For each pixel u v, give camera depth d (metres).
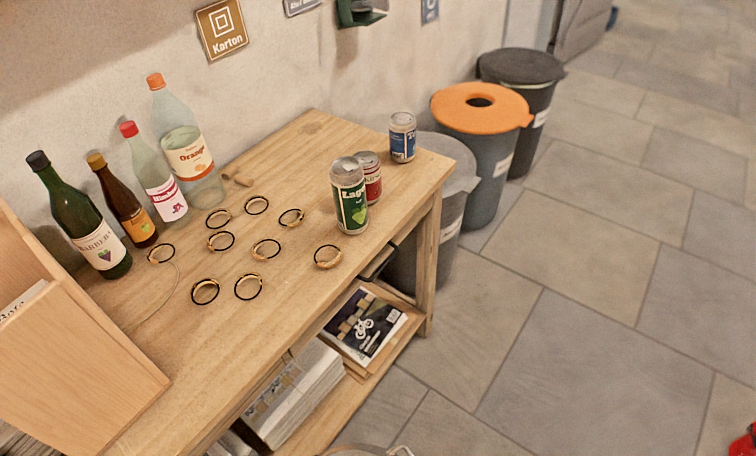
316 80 1.218
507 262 1.859
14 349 0.404
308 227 0.878
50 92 0.674
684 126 2.519
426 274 1.312
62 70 0.675
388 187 0.952
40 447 0.510
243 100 1.029
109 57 0.735
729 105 2.683
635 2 4.252
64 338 0.455
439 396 1.458
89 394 0.511
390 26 1.397
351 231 0.835
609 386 1.422
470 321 1.662
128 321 0.737
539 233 1.966
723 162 2.244
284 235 0.866
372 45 1.364
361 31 1.282
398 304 1.482
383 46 1.410
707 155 2.298
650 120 2.584
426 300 1.416
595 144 2.432
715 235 1.865
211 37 0.880
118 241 0.792
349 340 1.375
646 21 3.835
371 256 0.830
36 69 0.636
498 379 1.484
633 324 1.586
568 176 2.243
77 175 0.776
